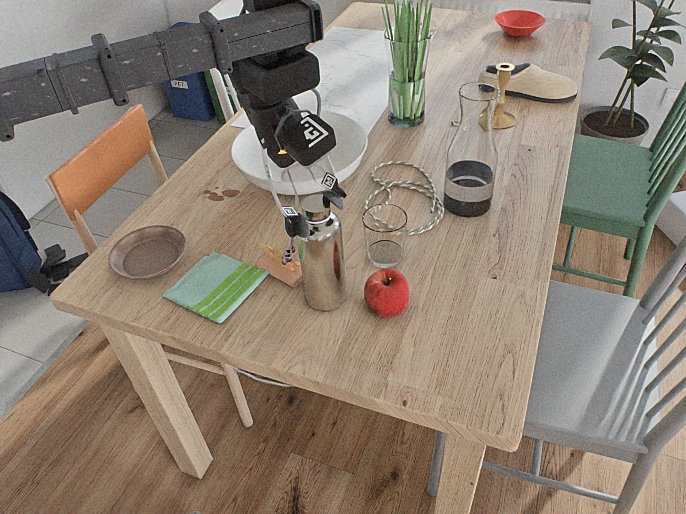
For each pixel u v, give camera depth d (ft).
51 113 1.554
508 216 3.629
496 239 3.471
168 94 9.611
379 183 3.973
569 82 4.646
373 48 5.704
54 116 7.955
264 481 4.905
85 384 5.770
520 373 2.740
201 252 3.532
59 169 3.991
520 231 3.514
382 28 6.117
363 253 3.443
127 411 5.505
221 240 3.608
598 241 6.949
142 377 3.903
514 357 2.812
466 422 2.561
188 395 5.609
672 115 5.395
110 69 1.538
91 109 8.578
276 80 1.900
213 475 4.969
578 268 6.622
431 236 3.525
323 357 2.879
